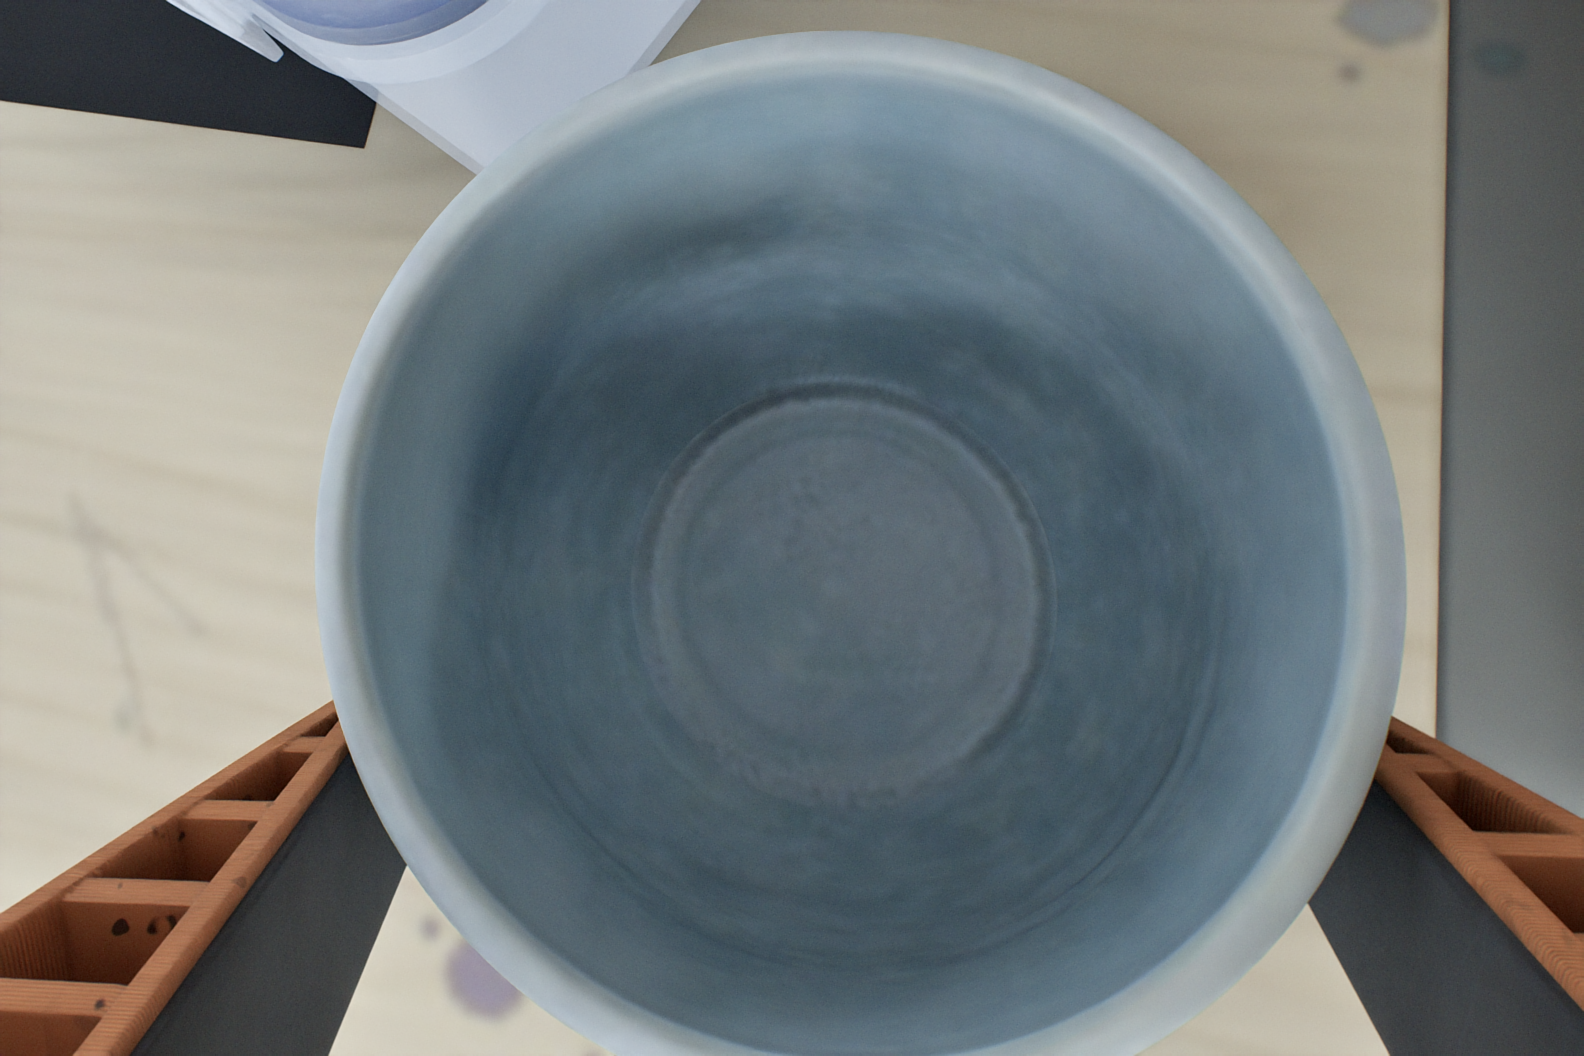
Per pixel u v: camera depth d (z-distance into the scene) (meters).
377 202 0.215
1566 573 0.214
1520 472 0.220
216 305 0.216
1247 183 0.184
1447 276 0.231
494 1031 0.176
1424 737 0.103
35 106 0.236
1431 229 0.177
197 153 0.225
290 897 0.099
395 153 0.216
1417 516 0.168
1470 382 0.225
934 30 0.201
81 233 0.226
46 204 0.229
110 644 0.204
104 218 0.226
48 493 0.214
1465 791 0.098
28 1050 0.081
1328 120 0.184
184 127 0.227
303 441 0.206
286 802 0.105
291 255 0.215
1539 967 0.077
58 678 0.204
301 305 0.213
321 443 0.205
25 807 0.200
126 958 0.093
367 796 0.117
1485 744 0.210
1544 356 0.224
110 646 0.204
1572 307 0.225
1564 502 0.217
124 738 0.199
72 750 0.201
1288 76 0.187
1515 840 0.088
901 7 0.203
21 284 0.226
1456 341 0.228
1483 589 0.216
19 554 0.212
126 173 0.227
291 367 0.210
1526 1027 0.077
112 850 0.099
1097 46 0.194
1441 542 0.220
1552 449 0.220
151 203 0.224
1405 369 0.173
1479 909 0.083
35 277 0.226
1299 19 0.189
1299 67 0.187
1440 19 0.185
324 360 0.209
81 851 0.196
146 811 0.195
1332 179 0.182
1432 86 0.182
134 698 0.201
